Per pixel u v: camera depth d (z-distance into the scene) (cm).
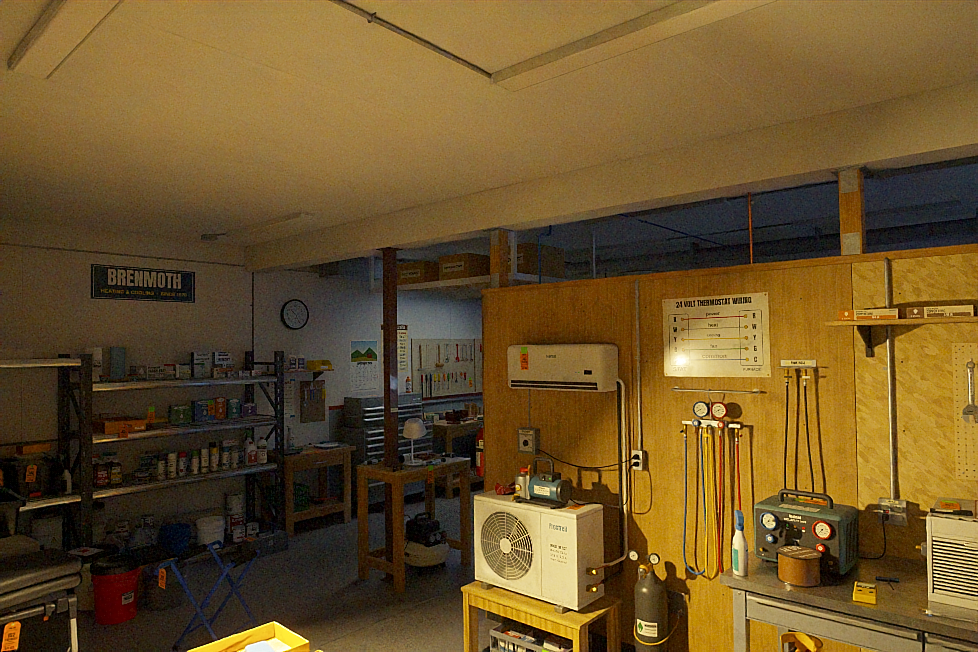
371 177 390.6
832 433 290.4
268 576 510.0
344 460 666.0
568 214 384.2
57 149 324.6
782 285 305.8
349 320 738.5
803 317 299.4
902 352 272.6
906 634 213.7
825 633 233.1
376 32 210.5
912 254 270.1
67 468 473.7
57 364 461.0
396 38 214.9
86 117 281.2
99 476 489.7
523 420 409.2
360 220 516.2
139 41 212.9
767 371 309.8
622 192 358.5
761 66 239.8
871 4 195.3
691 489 334.5
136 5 190.4
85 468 473.0
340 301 729.7
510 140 324.1
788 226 572.6
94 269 537.5
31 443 497.9
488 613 425.9
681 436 338.7
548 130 309.7
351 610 441.9
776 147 303.6
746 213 513.3
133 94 257.1
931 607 218.7
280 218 501.2
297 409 683.0
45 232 511.1
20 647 386.7
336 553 566.5
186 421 565.9
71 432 495.7
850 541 252.7
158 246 578.5
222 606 407.4
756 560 271.5
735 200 466.1
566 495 339.6
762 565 265.2
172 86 250.3
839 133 285.5
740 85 257.6
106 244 545.5
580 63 225.8
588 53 218.1
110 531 496.2
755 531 270.2
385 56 228.2
